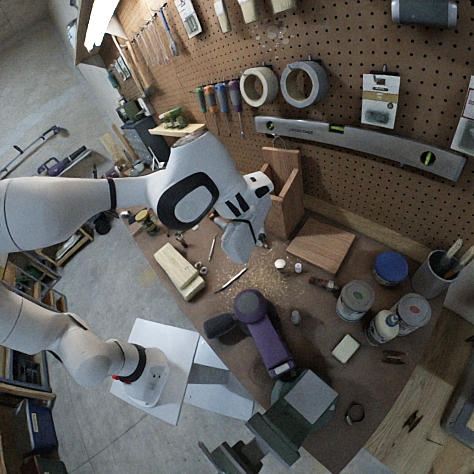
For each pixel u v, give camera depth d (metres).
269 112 0.588
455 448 0.251
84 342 0.371
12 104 1.598
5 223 0.170
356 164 0.491
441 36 0.160
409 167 0.376
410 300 0.389
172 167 0.302
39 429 0.990
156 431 1.071
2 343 0.230
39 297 1.741
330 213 0.718
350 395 0.379
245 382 0.476
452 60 0.174
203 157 0.302
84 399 1.317
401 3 0.144
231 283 0.693
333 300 0.548
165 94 0.950
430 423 0.340
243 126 0.728
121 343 0.516
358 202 0.575
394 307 0.419
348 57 0.309
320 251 0.645
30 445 0.804
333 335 0.487
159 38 0.631
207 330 0.540
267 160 0.679
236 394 1.136
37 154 2.137
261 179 0.394
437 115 0.258
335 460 0.293
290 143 0.623
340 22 0.262
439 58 0.188
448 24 0.119
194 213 0.324
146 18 0.572
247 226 0.442
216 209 0.400
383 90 0.292
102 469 0.893
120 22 0.682
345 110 0.407
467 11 0.098
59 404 1.309
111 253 2.556
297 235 0.716
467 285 0.419
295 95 0.431
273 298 0.612
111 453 0.982
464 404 0.305
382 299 0.497
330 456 0.303
